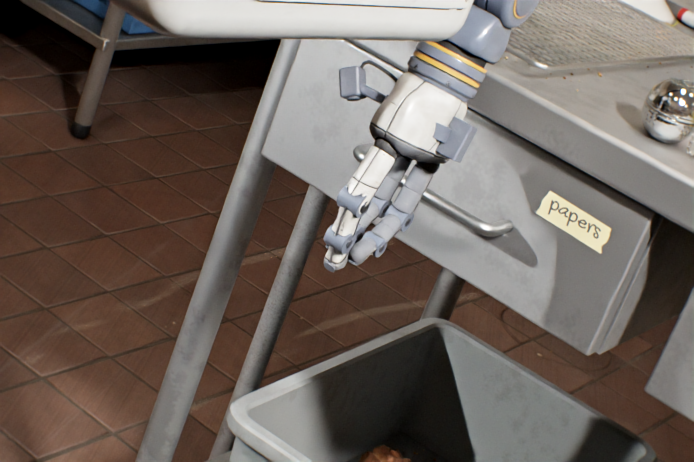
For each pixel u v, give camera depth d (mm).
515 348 3074
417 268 3270
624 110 1366
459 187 1373
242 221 1559
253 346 1944
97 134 3319
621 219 1291
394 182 1257
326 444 1894
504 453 2015
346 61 1421
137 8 716
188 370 1625
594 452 1951
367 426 1982
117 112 3476
